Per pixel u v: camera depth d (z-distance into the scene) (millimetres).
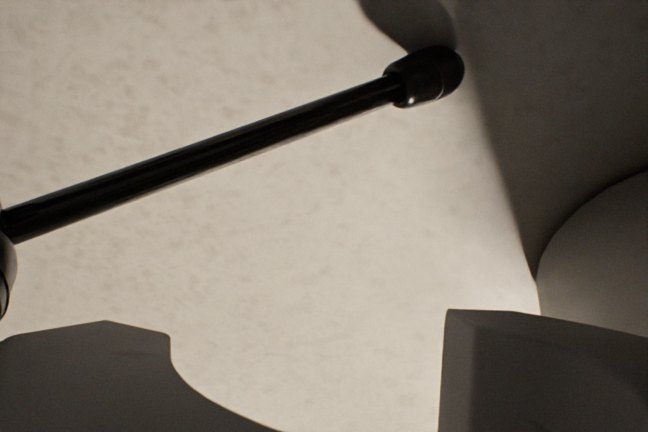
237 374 282
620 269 203
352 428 299
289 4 194
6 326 271
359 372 279
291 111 178
